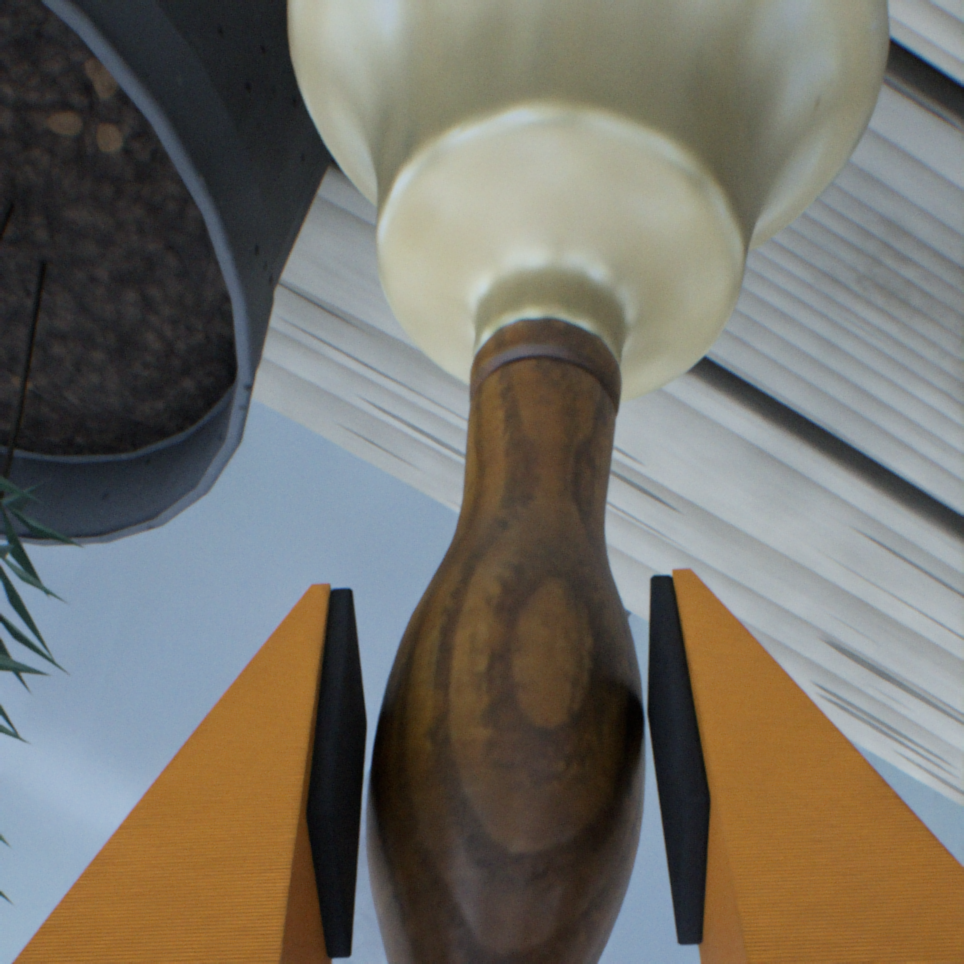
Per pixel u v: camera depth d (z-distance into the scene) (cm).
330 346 46.8
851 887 11.6
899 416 41.9
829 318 40.1
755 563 48.3
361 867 57.4
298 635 14.5
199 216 28.3
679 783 13.2
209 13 26.1
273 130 28.2
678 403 44.2
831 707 52.5
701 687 13.6
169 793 12.8
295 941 12.1
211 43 26.1
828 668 51.1
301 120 29.3
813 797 12.4
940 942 11.1
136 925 11.6
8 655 28.4
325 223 43.0
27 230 29.3
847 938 11.2
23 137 27.6
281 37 28.1
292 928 11.9
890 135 35.3
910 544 45.5
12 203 29.0
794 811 12.3
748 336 41.5
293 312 46.2
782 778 12.6
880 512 44.9
